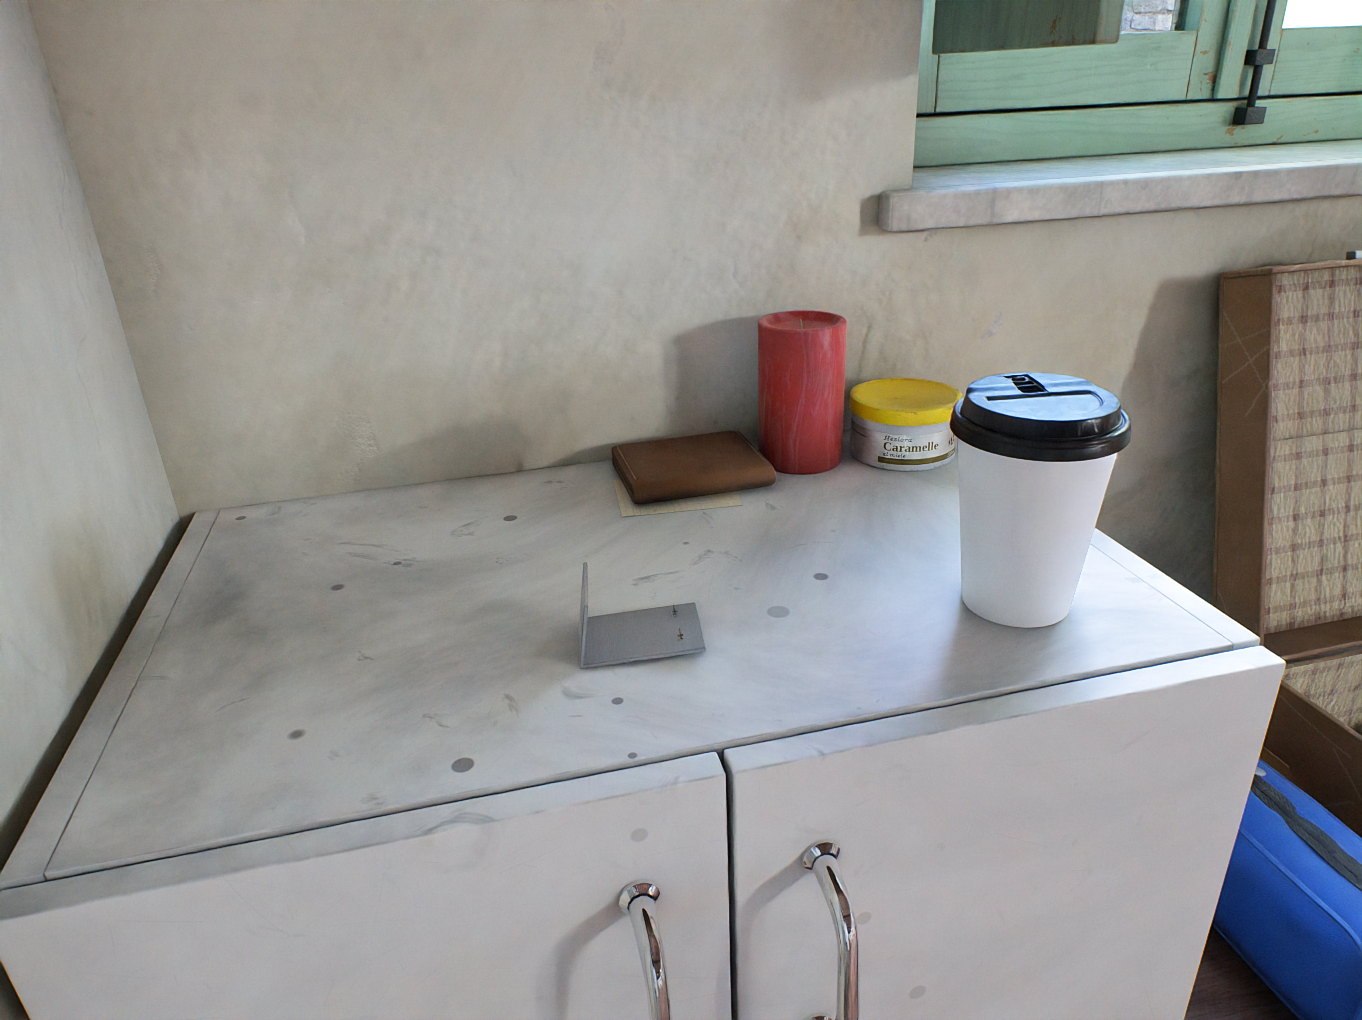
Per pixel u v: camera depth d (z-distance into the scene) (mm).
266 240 655
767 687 488
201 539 673
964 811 482
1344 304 877
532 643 534
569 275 715
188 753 456
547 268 709
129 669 524
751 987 497
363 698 492
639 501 689
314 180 647
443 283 695
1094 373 871
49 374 529
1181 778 514
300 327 683
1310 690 885
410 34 625
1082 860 522
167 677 516
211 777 439
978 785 476
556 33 646
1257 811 699
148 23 589
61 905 376
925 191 738
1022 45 672
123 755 456
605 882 441
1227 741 510
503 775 433
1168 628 524
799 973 502
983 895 513
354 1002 433
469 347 719
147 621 571
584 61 657
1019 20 674
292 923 406
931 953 523
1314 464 895
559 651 525
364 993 433
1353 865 651
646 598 575
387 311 694
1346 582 930
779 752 444
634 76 670
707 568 607
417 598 585
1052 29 629
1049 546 500
